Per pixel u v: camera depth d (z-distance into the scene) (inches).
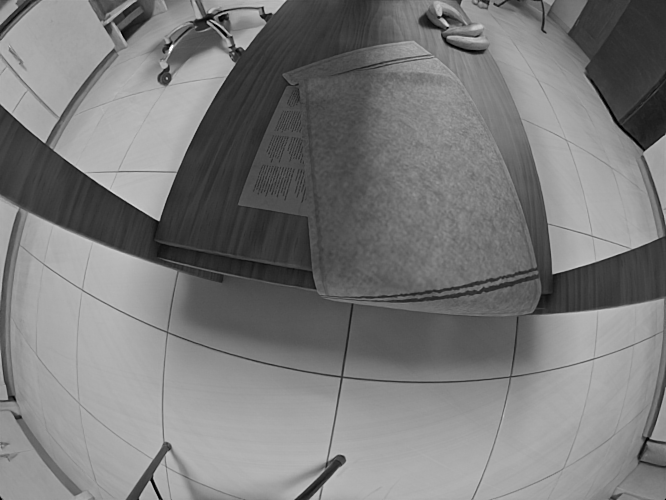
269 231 10.25
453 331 17.60
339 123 11.82
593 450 10.31
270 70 13.54
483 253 9.77
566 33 47.02
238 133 11.89
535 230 10.15
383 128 11.72
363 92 12.42
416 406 15.85
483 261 9.67
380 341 17.58
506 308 9.68
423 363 16.95
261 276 10.40
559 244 19.51
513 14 41.48
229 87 13.18
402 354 17.23
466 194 10.61
